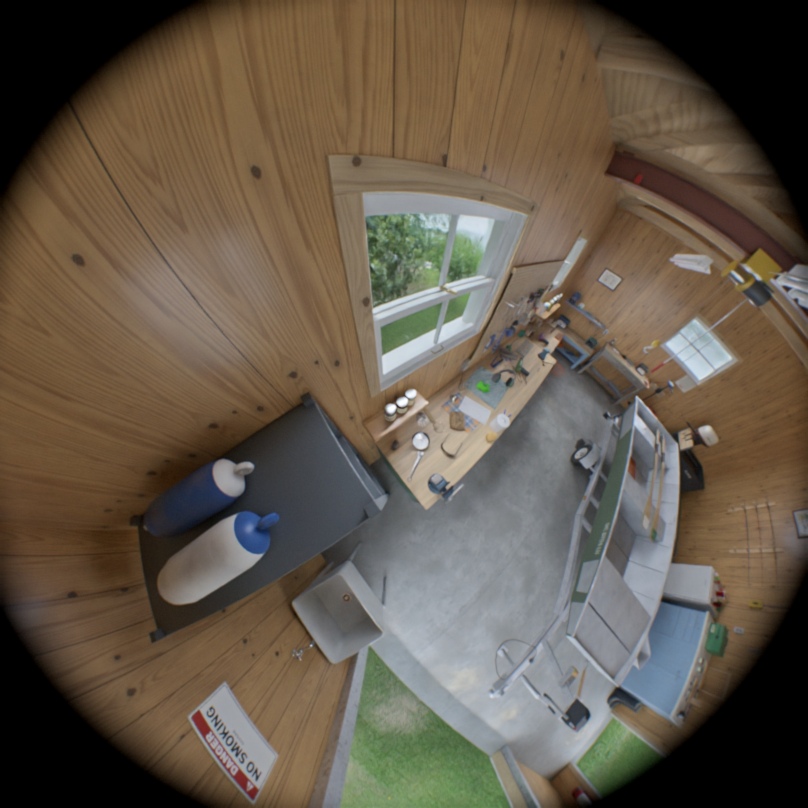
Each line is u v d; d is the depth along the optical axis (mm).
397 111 133
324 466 473
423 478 1223
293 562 337
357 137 153
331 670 539
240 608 501
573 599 766
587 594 671
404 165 214
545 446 2218
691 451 1355
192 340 235
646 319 1641
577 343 2727
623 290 1772
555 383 2852
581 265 2138
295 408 566
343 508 417
